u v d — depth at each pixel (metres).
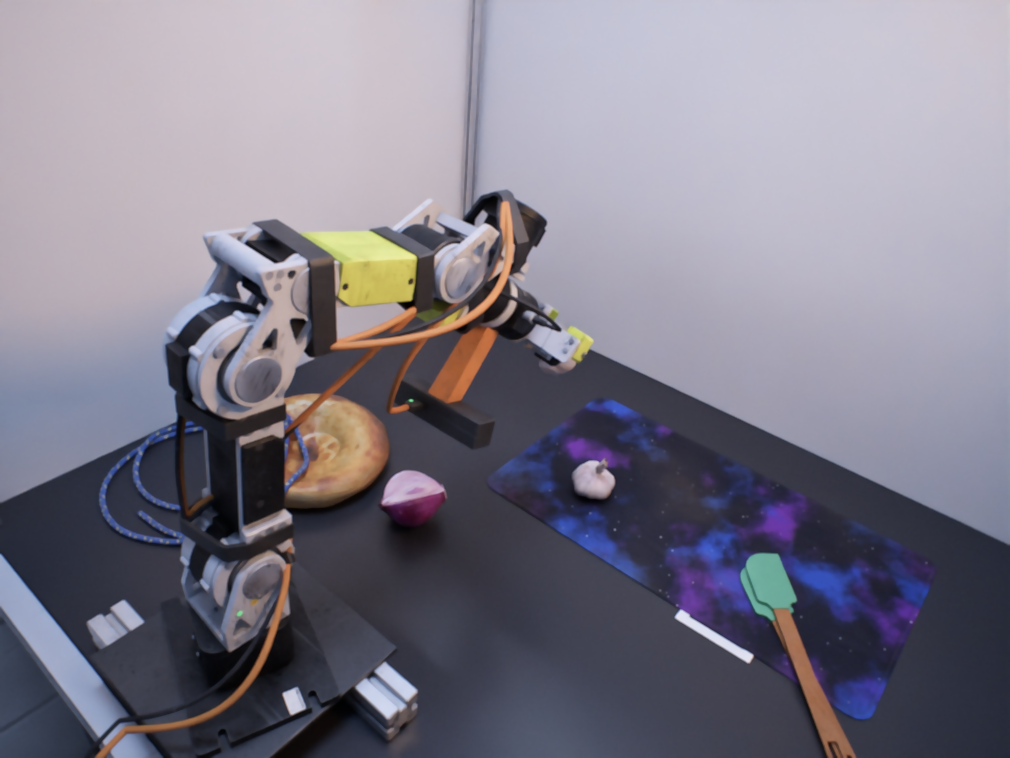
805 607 0.860
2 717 1.108
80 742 1.254
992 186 0.825
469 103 1.242
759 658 0.797
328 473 0.939
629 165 1.111
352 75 1.044
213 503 0.612
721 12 0.938
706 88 0.989
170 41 0.834
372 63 1.062
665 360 1.213
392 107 1.126
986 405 0.921
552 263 1.287
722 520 0.970
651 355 1.228
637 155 1.096
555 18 1.092
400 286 0.591
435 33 1.130
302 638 0.716
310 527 0.911
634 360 1.255
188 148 0.903
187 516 0.611
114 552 0.857
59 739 1.215
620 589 0.864
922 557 0.940
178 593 0.816
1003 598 0.894
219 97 0.906
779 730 0.731
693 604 0.852
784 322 1.051
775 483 1.040
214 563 0.598
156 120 0.859
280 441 0.574
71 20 0.751
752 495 1.015
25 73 0.739
